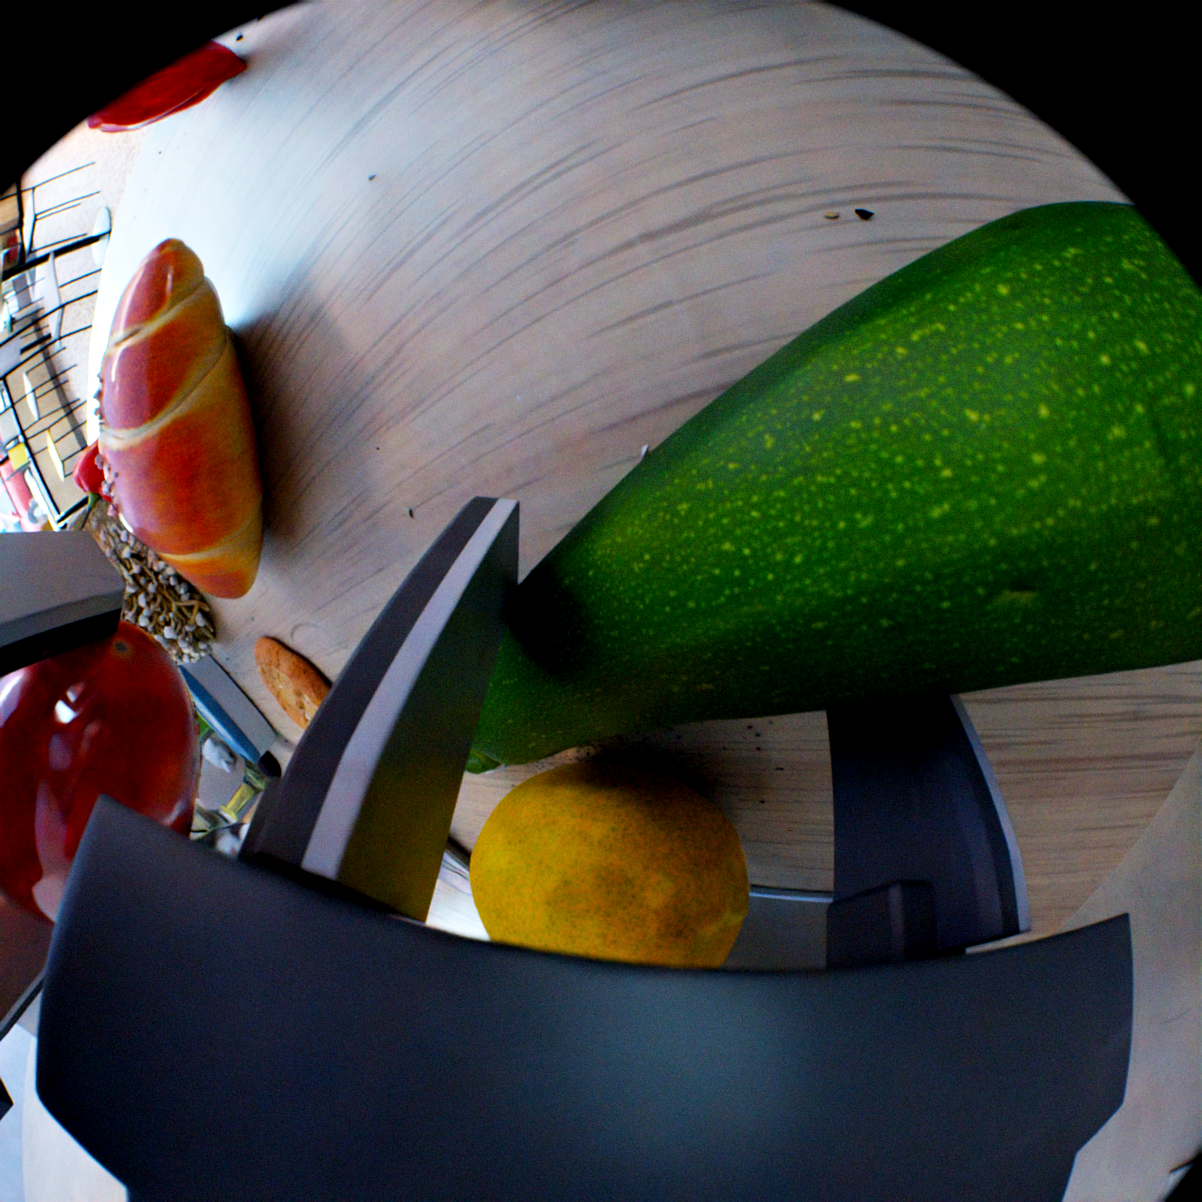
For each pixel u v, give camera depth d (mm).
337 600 152
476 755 118
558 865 98
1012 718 67
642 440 70
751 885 172
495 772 196
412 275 55
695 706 57
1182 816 102
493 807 228
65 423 1583
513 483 88
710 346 51
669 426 65
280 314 66
